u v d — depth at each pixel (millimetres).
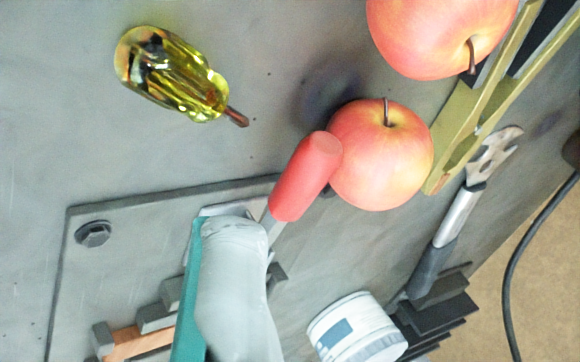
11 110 226
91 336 372
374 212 487
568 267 770
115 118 256
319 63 299
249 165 337
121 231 308
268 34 264
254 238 93
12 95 221
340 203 439
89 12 211
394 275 654
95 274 327
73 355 386
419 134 309
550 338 809
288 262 454
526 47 373
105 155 270
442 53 240
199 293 77
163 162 295
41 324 353
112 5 213
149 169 294
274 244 416
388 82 346
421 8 229
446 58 244
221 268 83
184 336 69
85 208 287
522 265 825
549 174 659
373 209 329
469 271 824
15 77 216
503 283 708
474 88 366
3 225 272
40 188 265
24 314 336
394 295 715
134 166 286
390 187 306
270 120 314
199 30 242
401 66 253
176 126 280
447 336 811
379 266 603
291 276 500
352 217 471
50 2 201
